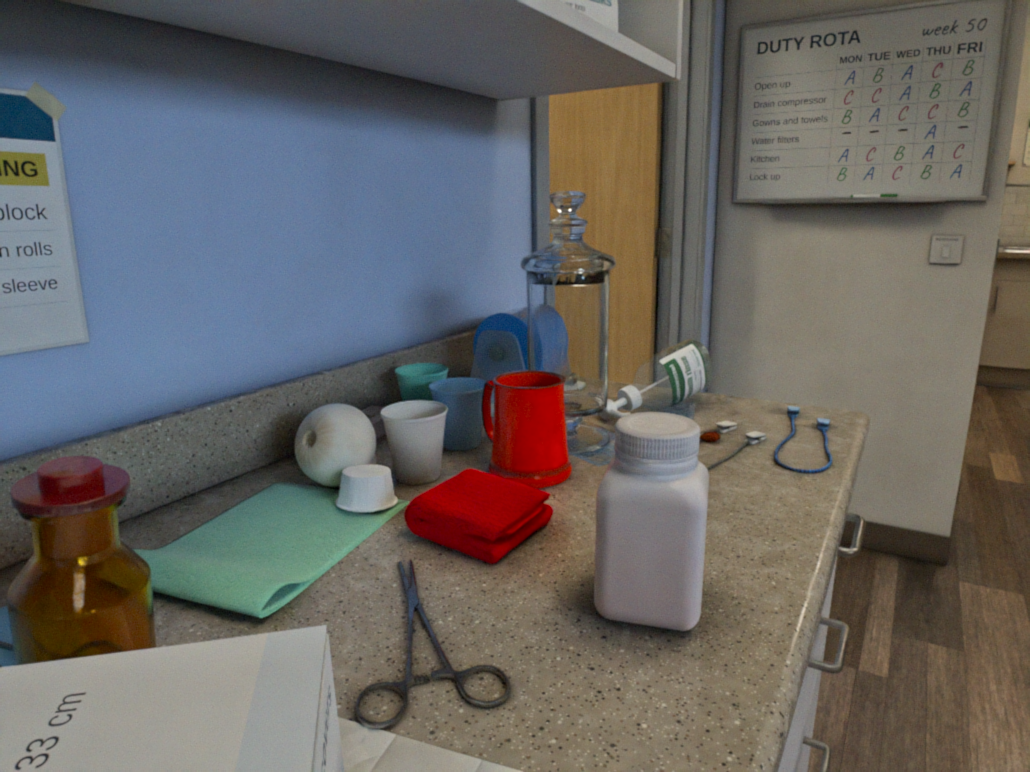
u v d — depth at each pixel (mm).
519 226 1238
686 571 434
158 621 478
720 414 938
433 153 1002
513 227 1221
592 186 2317
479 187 1115
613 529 443
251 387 772
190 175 676
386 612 487
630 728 371
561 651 439
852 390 2266
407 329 1000
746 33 2173
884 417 2231
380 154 907
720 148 2314
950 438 2138
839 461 755
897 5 1948
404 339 997
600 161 2281
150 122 633
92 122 588
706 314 2418
